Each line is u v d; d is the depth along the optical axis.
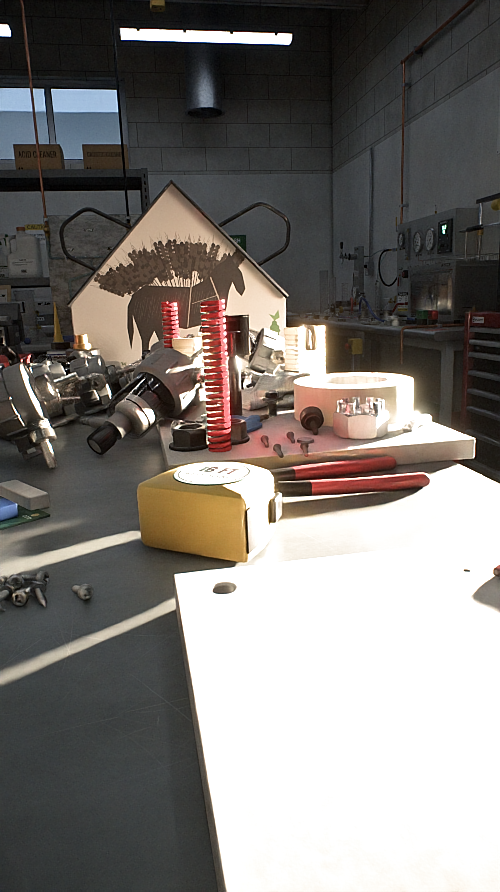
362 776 0.176
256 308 1.176
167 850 0.177
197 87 5.128
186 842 0.179
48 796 0.198
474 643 0.239
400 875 0.145
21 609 0.321
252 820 0.162
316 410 0.618
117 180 3.722
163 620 0.304
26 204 5.552
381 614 0.264
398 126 4.498
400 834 0.156
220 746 0.190
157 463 0.600
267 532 0.381
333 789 0.171
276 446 0.544
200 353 0.725
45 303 5.717
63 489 0.528
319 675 0.223
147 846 0.178
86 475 0.568
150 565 0.368
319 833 0.158
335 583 0.294
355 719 0.199
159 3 1.572
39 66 5.335
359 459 0.538
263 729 0.196
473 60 3.502
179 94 5.582
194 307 1.166
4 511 0.451
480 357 2.456
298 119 5.813
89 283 1.142
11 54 5.278
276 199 5.935
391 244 4.773
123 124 5.652
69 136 5.602
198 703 0.210
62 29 5.305
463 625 0.252
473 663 0.226
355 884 0.144
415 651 0.235
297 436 0.604
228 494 0.356
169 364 0.667
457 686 0.214
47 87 5.477
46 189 3.792
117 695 0.247
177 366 0.669
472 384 2.584
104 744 0.220
